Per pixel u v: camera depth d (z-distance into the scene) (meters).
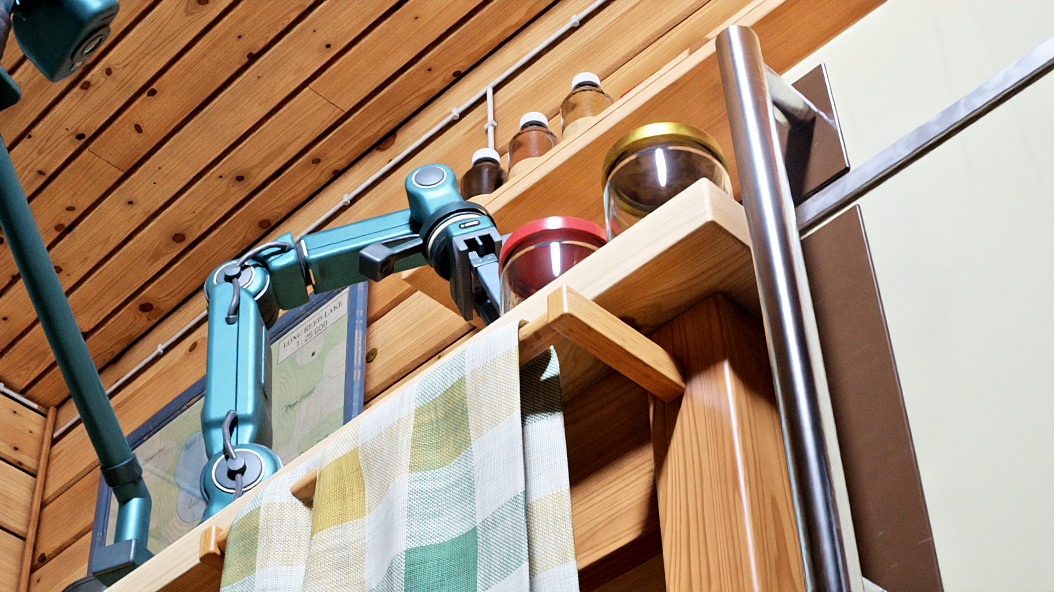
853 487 0.719
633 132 0.998
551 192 1.940
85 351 1.292
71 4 1.316
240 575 0.937
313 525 0.908
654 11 2.292
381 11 2.493
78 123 2.627
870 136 0.822
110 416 1.303
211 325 1.526
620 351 0.862
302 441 2.399
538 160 1.942
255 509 0.957
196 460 2.606
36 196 2.743
